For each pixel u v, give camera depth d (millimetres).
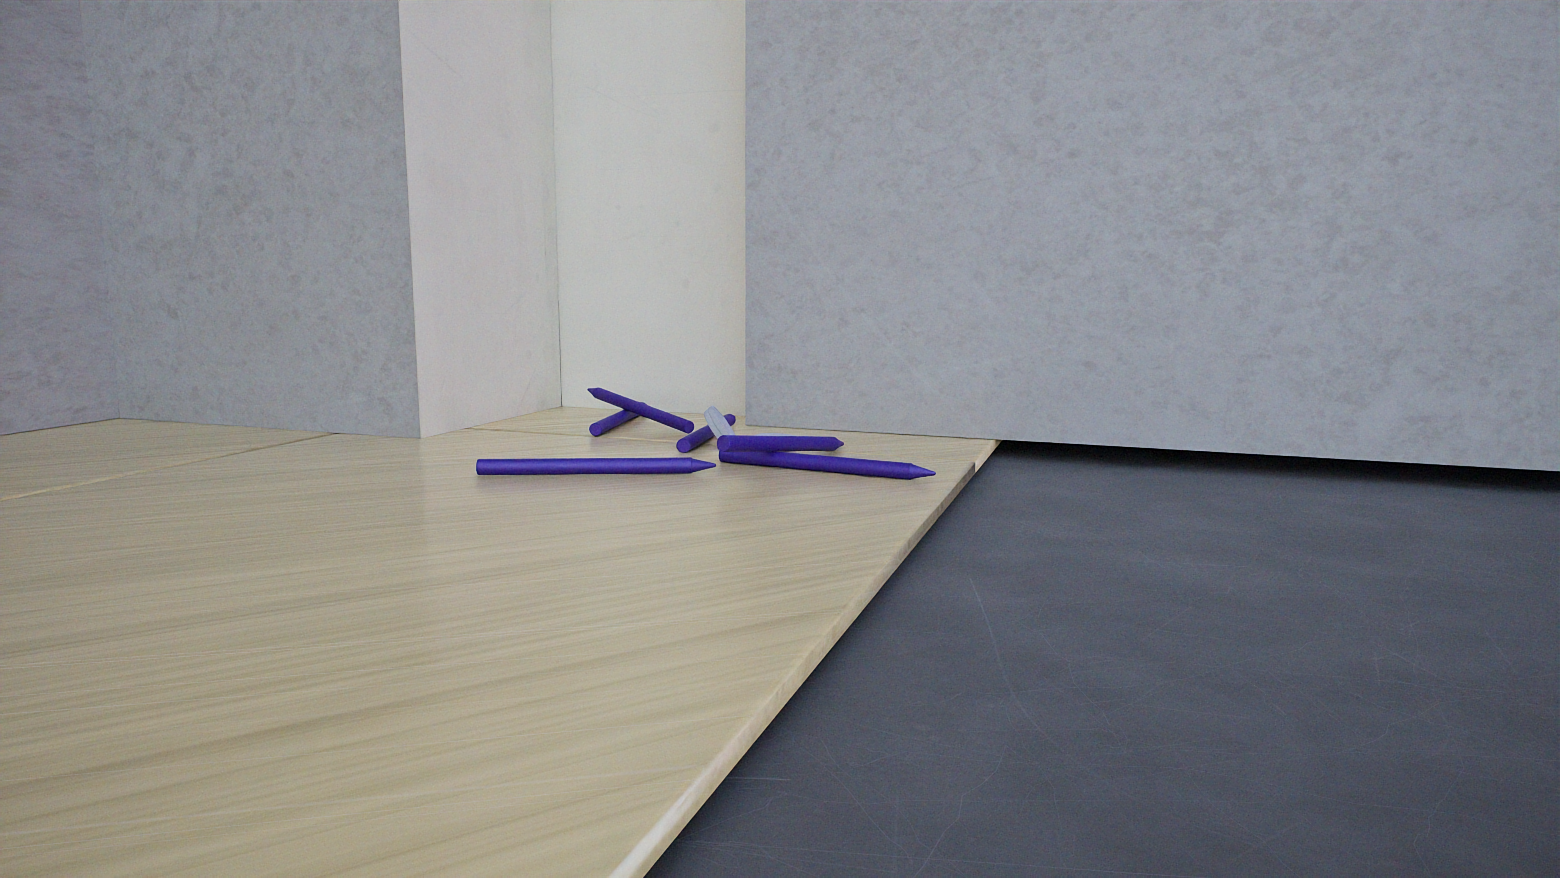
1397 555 417
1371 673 293
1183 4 553
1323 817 216
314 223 613
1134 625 332
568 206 734
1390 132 531
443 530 397
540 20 705
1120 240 581
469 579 335
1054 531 452
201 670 258
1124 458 632
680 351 723
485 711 235
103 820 188
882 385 638
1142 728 257
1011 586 373
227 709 236
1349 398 555
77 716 231
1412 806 220
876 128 616
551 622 295
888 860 199
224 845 180
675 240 711
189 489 468
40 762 210
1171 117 563
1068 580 381
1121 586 374
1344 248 545
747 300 658
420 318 605
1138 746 247
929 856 200
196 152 633
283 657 267
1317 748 247
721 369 715
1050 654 307
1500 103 514
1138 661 302
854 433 642
